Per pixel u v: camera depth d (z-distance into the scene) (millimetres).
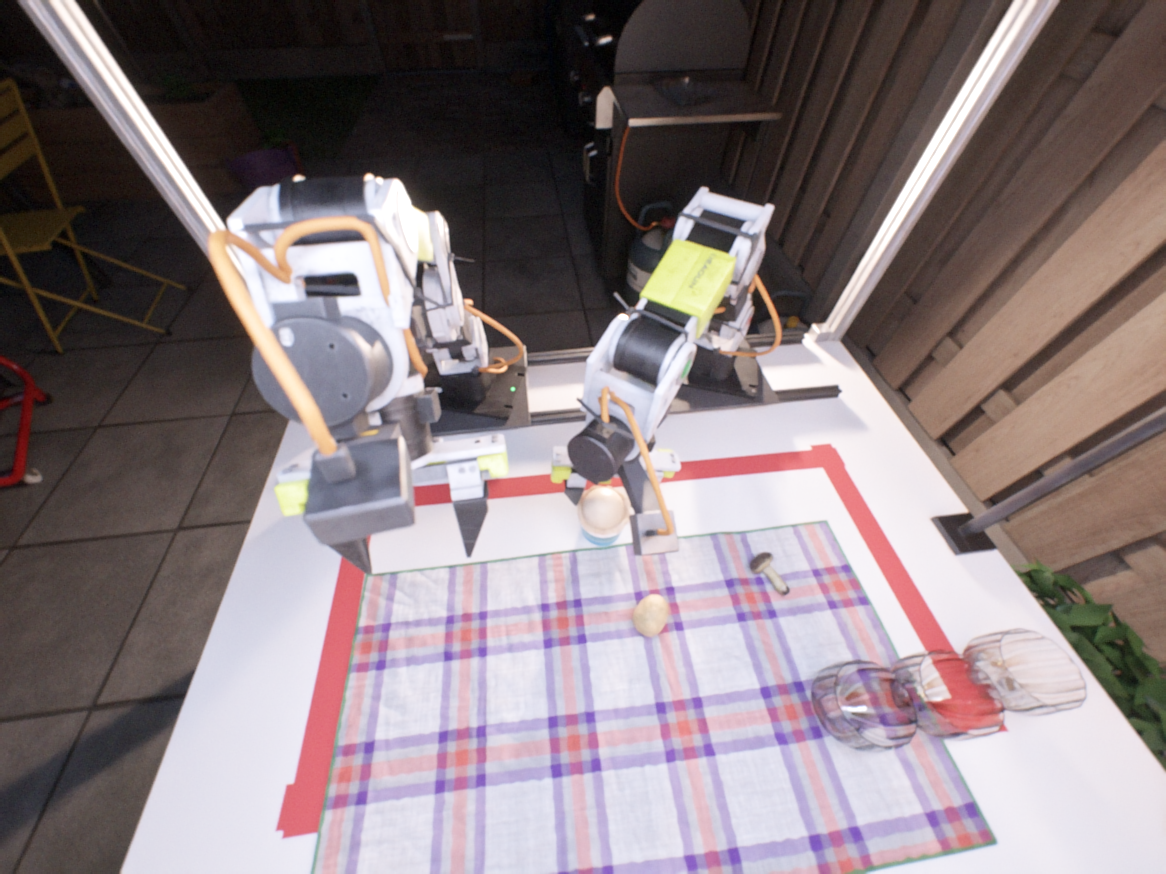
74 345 1967
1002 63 529
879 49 1363
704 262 417
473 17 4425
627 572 592
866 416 765
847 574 590
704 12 1394
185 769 462
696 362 754
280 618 557
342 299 254
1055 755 469
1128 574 921
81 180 2751
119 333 2020
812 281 1795
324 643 538
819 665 522
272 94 4266
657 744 474
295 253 233
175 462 1571
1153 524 851
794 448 722
